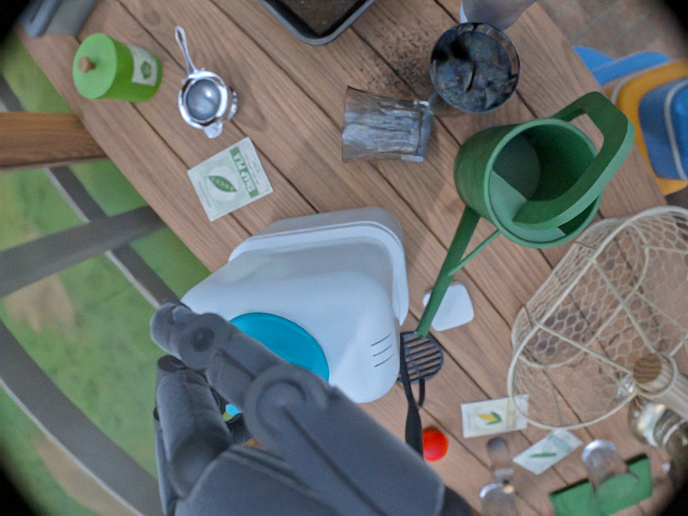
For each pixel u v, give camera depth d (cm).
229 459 6.7
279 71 39.5
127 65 34.6
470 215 37.5
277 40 38.2
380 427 7.5
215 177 45.1
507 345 46.9
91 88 33.9
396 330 25.5
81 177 139.5
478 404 50.8
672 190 54.0
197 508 6.0
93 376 185.8
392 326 23.5
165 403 8.8
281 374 8.1
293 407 7.5
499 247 42.6
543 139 32.4
